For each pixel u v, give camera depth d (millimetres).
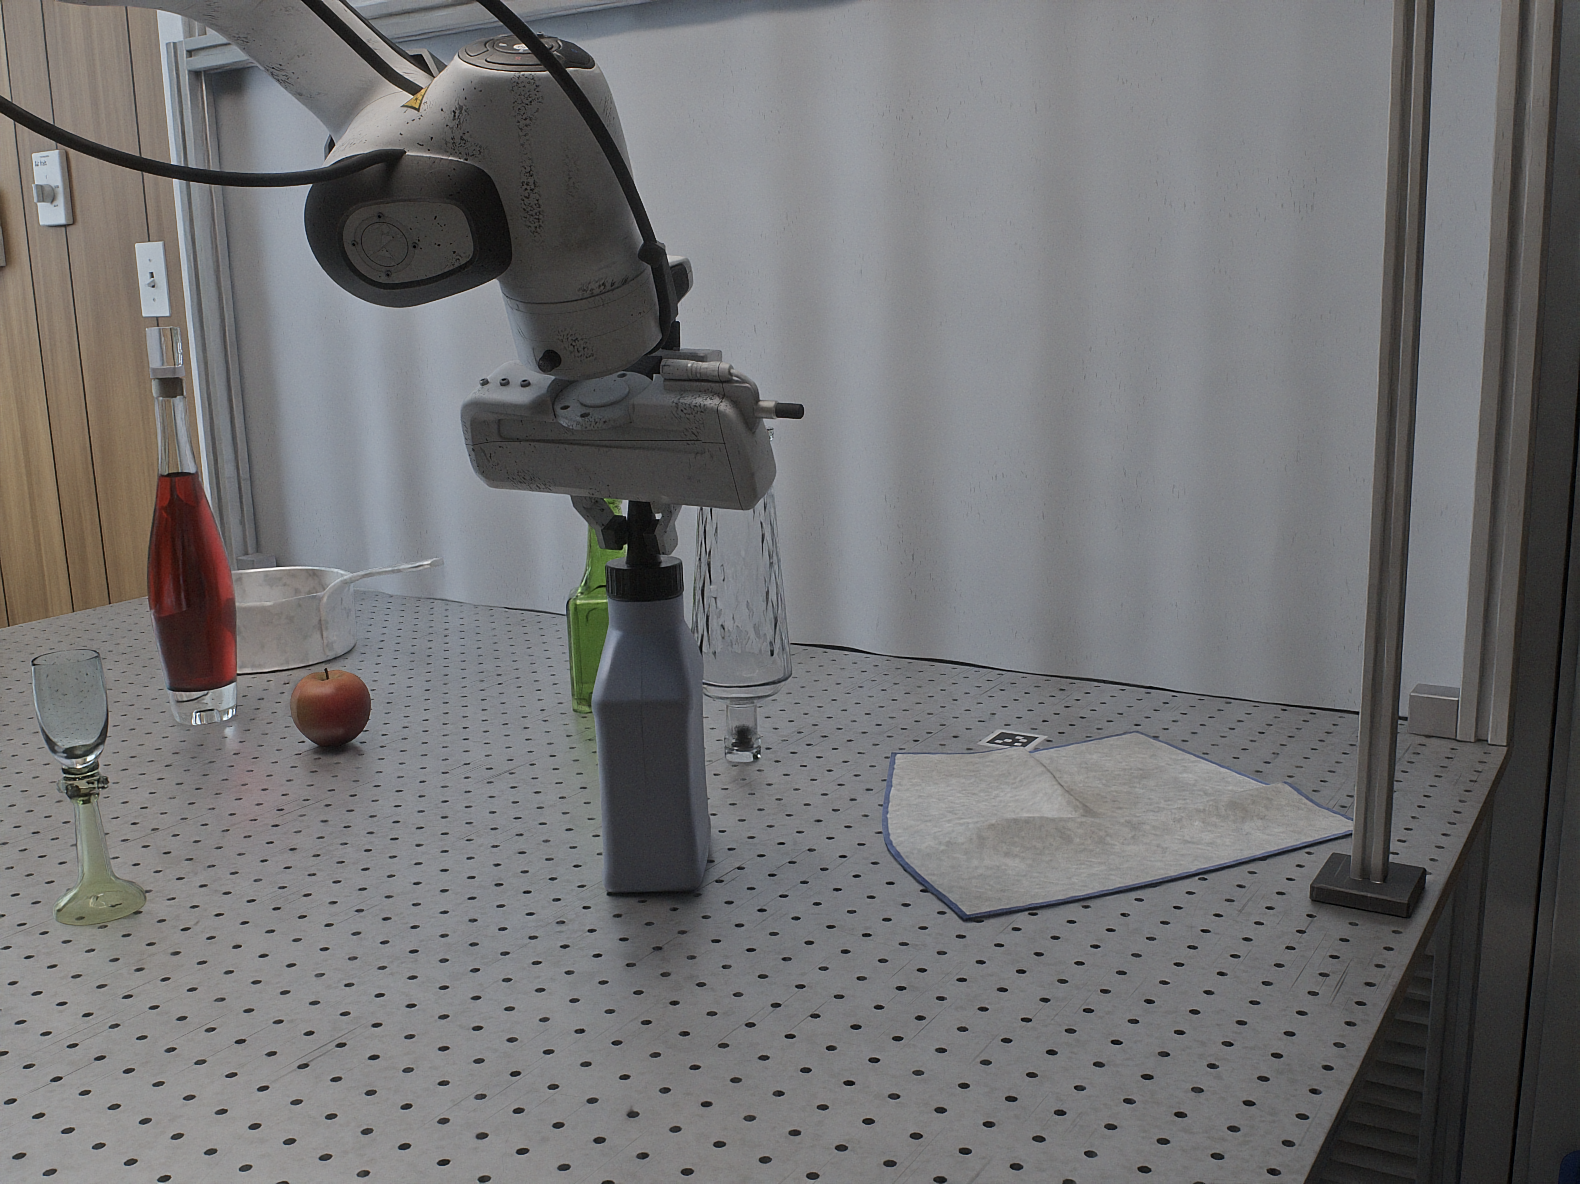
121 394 2340
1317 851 1004
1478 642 1201
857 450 1538
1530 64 1109
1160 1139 678
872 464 1526
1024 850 1005
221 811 1141
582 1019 804
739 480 882
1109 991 820
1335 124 1229
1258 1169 650
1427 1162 1301
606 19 1596
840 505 1567
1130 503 1391
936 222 1442
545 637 1678
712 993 830
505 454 938
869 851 1029
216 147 1952
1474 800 1088
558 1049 773
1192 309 1321
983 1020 791
